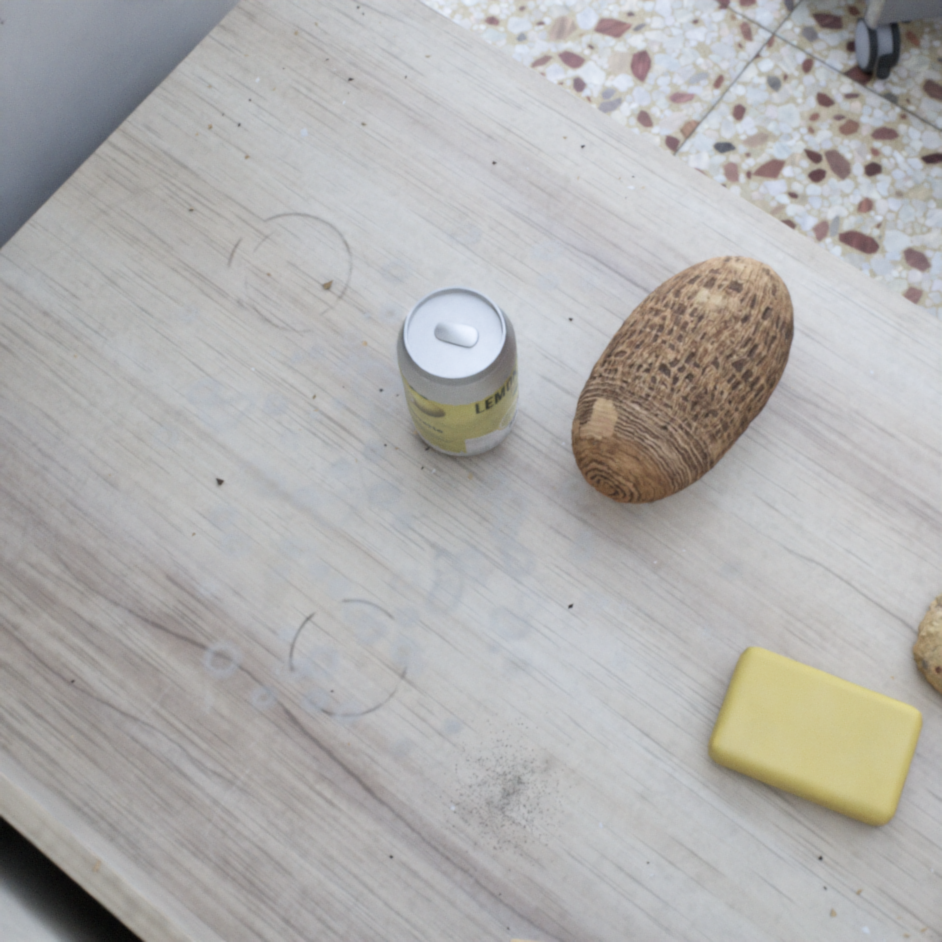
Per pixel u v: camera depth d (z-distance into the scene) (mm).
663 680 825
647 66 2057
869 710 787
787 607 836
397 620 845
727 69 2048
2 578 866
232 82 982
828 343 893
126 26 1020
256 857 801
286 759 820
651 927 778
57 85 995
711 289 815
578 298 912
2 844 843
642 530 857
